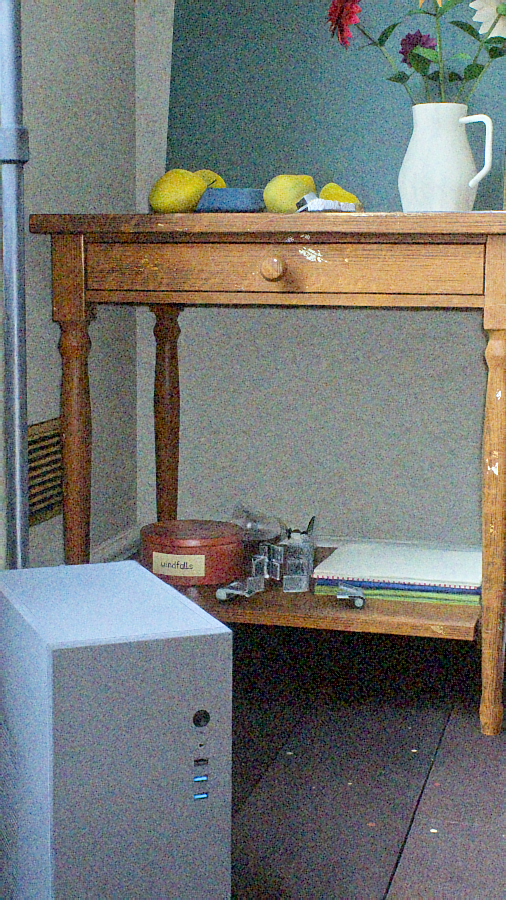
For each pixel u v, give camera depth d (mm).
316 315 2470
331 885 1475
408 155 2114
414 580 2074
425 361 2430
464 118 2087
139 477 2600
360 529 2502
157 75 2488
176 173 2028
